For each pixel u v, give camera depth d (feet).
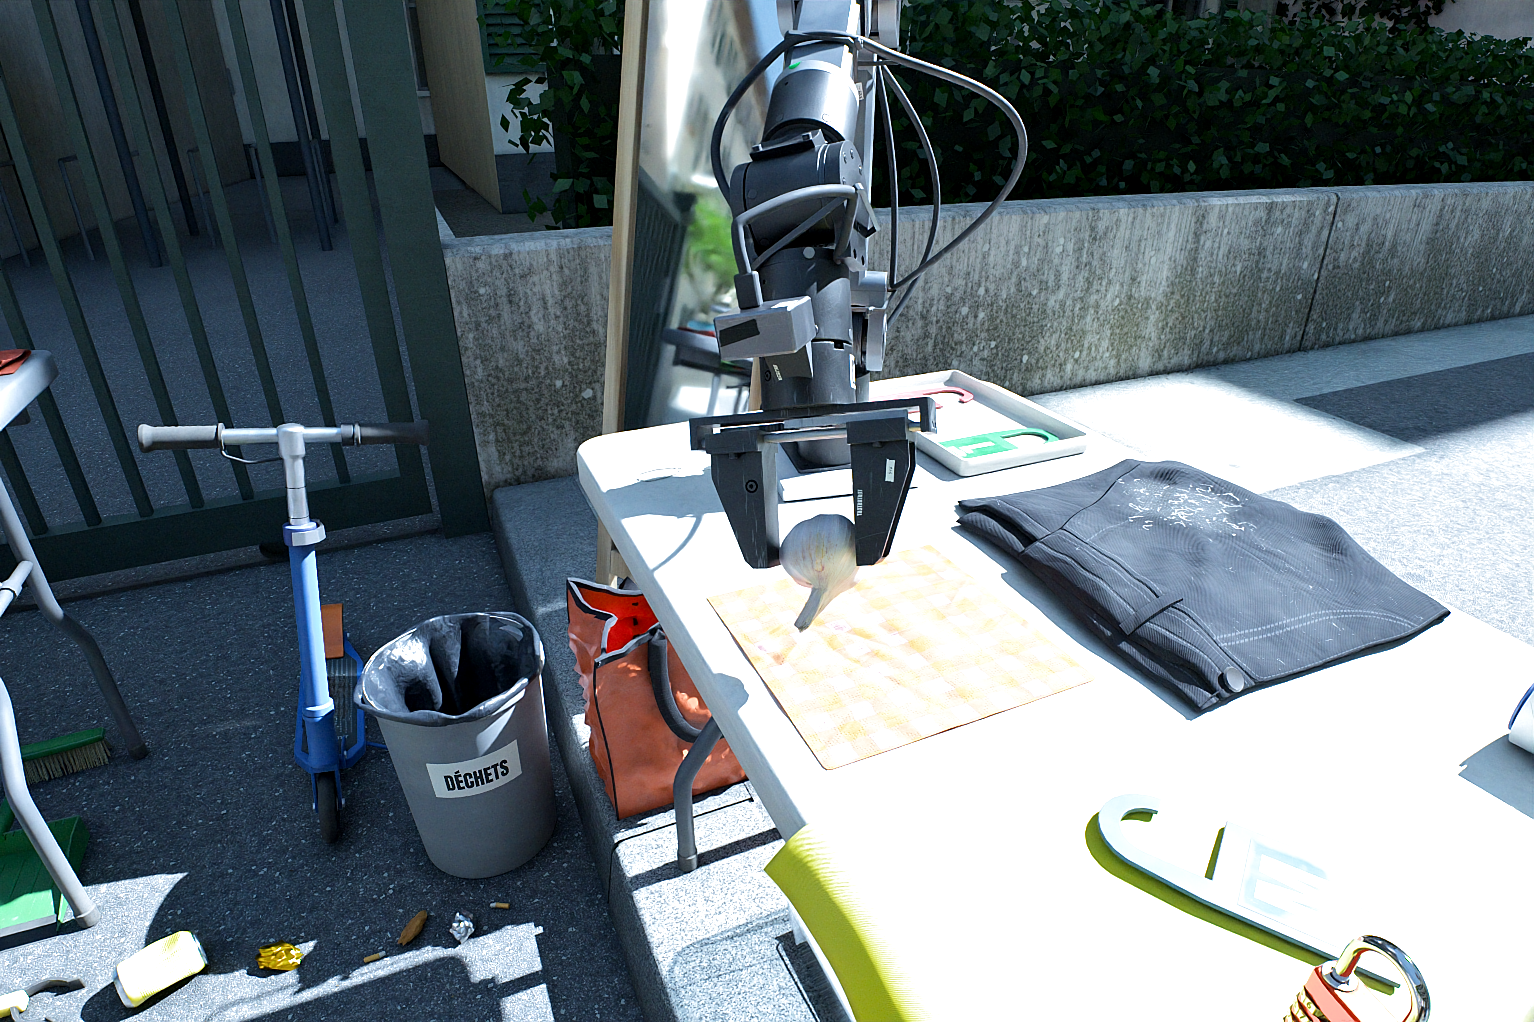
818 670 1.841
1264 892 1.294
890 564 2.248
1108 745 1.623
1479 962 1.192
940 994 1.158
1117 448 2.958
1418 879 1.329
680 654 2.072
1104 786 1.530
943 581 2.165
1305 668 1.805
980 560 2.269
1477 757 1.574
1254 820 1.447
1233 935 1.249
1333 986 0.999
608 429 5.252
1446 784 1.514
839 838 1.408
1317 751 1.602
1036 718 1.703
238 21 5.483
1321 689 1.769
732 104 1.825
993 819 1.464
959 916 1.289
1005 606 2.063
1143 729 1.662
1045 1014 1.146
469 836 4.084
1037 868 1.370
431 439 7.067
